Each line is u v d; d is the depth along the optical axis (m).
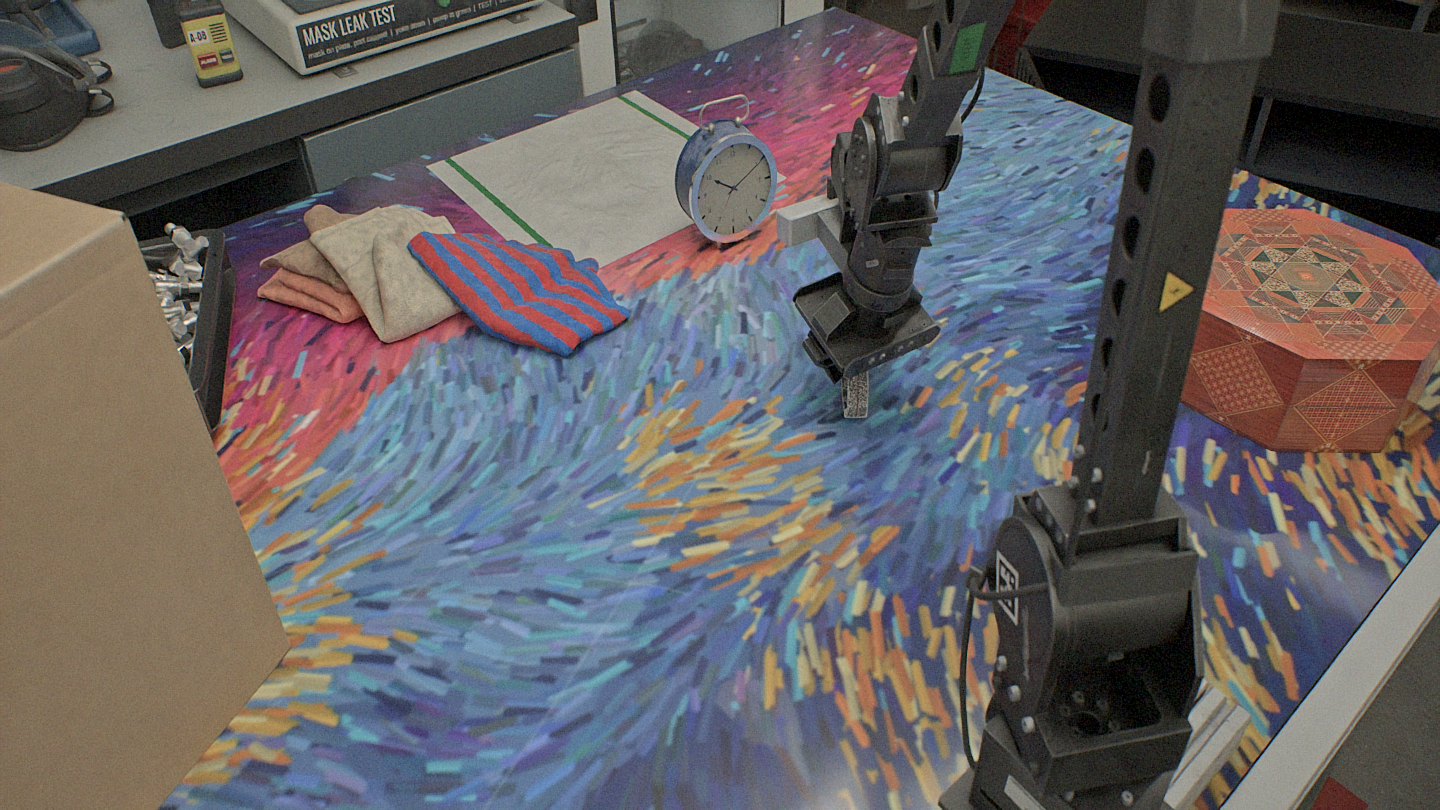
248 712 0.710
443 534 0.835
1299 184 2.347
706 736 0.690
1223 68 0.383
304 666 0.738
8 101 1.258
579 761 0.677
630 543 0.824
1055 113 1.426
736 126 1.115
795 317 1.061
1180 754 0.533
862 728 0.693
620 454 0.905
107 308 0.548
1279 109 2.181
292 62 1.456
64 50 1.527
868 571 0.798
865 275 0.831
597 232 1.197
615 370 0.998
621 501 0.861
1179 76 0.374
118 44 1.584
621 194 1.266
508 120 1.641
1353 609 0.762
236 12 1.603
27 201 0.556
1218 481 0.868
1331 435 0.881
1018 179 1.281
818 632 0.754
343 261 1.021
